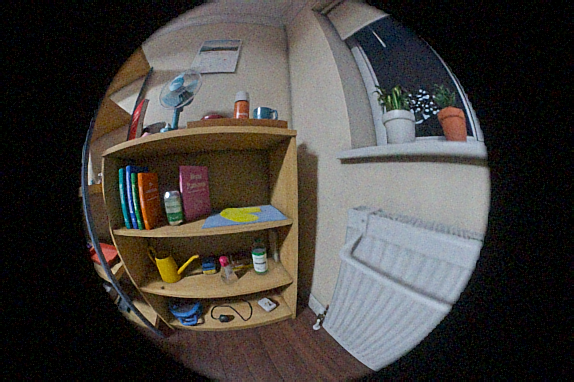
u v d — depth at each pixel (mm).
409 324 79
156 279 329
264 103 673
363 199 370
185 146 411
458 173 99
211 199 603
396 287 112
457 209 102
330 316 346
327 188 528
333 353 253
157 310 242
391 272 184
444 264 77
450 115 80
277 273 554
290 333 440
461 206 92
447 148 106
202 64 459
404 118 202
